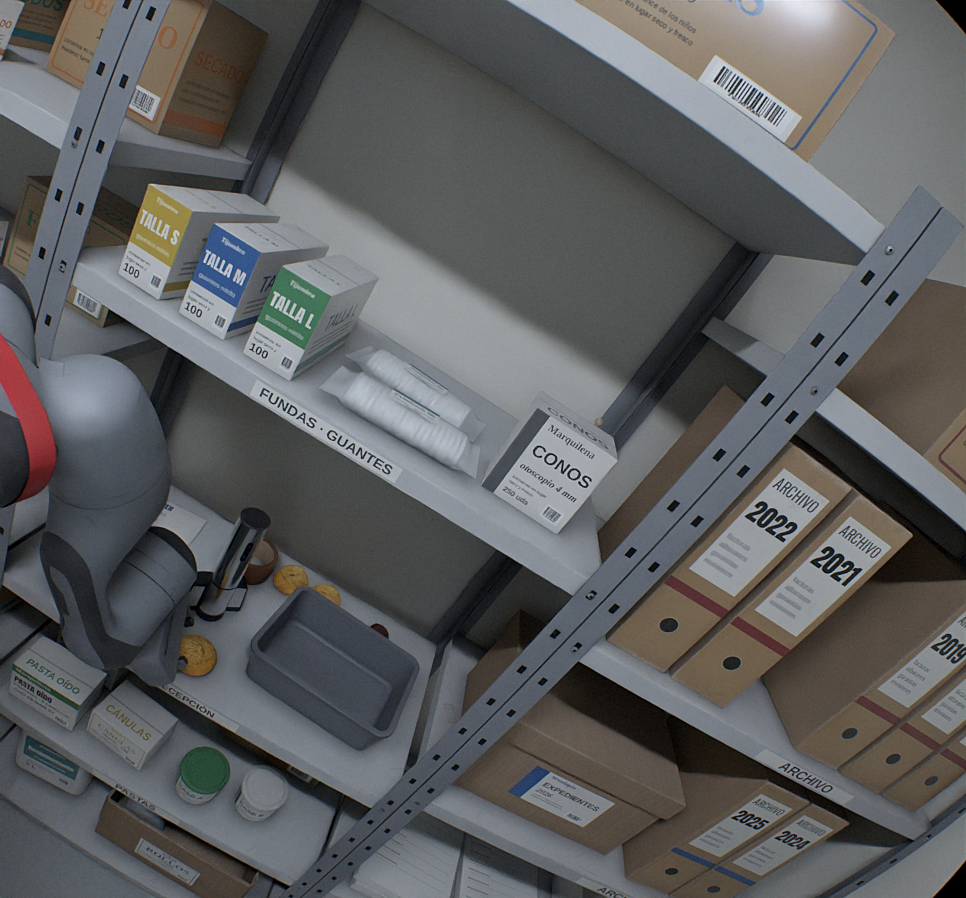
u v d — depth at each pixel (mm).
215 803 1082
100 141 566
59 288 638
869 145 809
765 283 915
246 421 1157
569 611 696
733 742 741
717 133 487
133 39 522
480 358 1036
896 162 810
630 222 914
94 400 412
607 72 504
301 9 860
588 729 908
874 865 837
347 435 655
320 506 1206
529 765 882
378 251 992
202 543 1138
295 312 640
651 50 471
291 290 631
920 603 708
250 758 1204
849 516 630
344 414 682
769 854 863
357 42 870
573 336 996
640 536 644
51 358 771
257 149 941
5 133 1002
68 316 878
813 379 551
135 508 492
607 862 943
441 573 1223
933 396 625
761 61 485
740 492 606
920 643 676
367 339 953
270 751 888
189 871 1168
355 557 1242
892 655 705
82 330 869
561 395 1039
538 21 478
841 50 466
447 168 925
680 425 1026
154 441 475
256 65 903
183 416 1176
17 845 1153
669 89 480
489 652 1119
